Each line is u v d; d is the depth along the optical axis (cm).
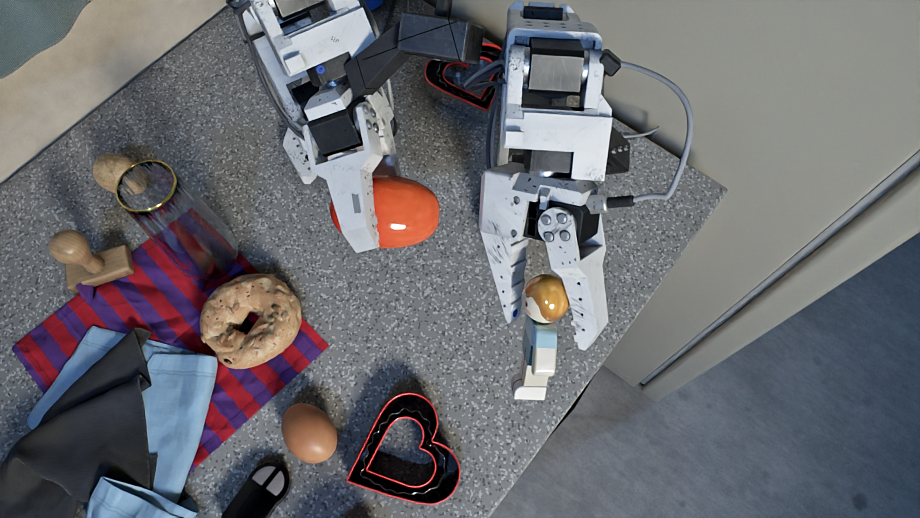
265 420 54.4
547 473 139.0
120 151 65.9
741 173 68.6
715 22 56.3
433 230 40.7
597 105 33.1
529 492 137.3
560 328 58.1
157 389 54.8
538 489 137.6
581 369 56.5
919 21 44.4
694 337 105.3
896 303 156.2
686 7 57.2
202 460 52.8
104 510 48.8
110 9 63.3
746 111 61.7
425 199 39.7
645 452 141.0
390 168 42.8
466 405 55.1
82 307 58.3
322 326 58.0
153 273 60.0
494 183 35.6
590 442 141.8
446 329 57.9
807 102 56.1
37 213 62.7
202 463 52.8
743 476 138.8
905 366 149.4
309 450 49.6
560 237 33.7
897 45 46.8
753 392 146.7
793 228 69.6
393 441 53.7
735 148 66.4
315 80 37.4
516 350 57.2
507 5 73.4
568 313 58.7
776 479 138.6
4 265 60.3
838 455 140.7
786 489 137.7
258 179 64.5
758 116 61.1
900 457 140.5
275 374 56.0
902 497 136.9
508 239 36.9
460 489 52.2
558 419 54.6
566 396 55.4
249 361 54.3
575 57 31.9
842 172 59.3
